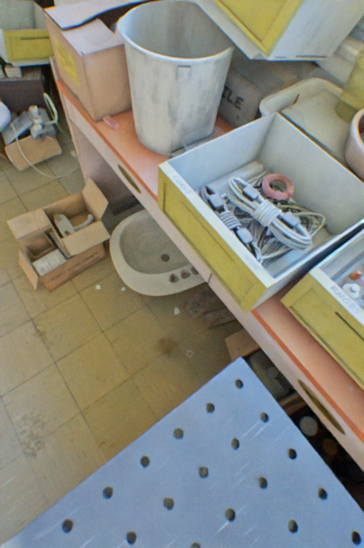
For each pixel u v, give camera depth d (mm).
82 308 1369
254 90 784
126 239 1403
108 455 1115
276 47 588
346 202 665
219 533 341
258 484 374
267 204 665
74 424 1156
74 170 1742
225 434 387
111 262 1484
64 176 1718
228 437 385
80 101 922
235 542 338
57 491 1059
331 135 720
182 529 341
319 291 514
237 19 595
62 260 1316
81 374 1240
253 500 357
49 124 1619
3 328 1309
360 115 650
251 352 1049
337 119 749
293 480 368
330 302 506
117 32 788
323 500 360
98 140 967
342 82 829
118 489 355
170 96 686
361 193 626
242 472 369
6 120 1667
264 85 782
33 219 1354
